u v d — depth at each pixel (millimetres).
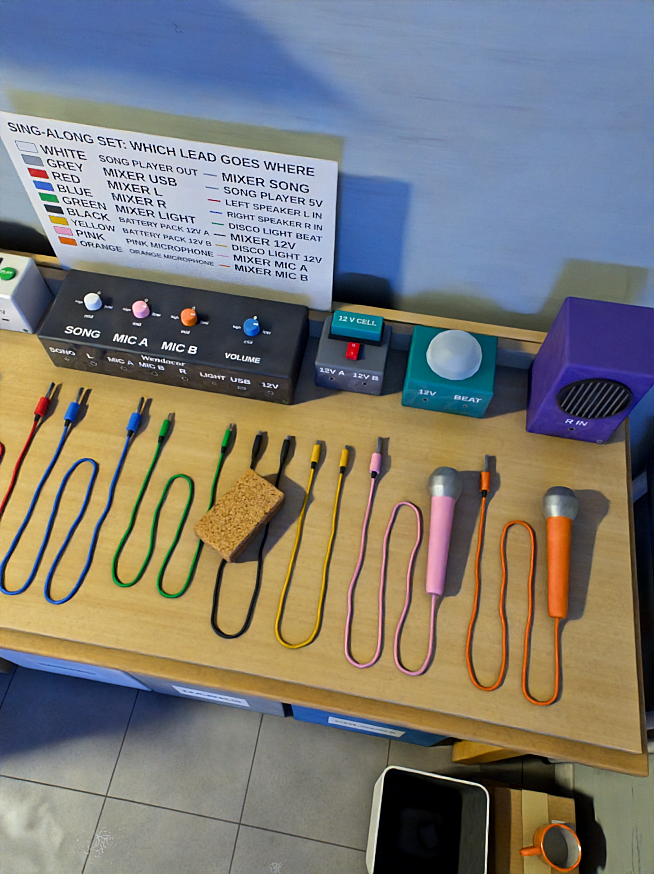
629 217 823
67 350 931
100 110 828
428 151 792
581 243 870
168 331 922
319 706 779
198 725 1557
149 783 1499
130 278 968
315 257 898
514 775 1518
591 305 833
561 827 1215
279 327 929
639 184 782
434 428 940
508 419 949
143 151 800
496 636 802
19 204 999
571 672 784
